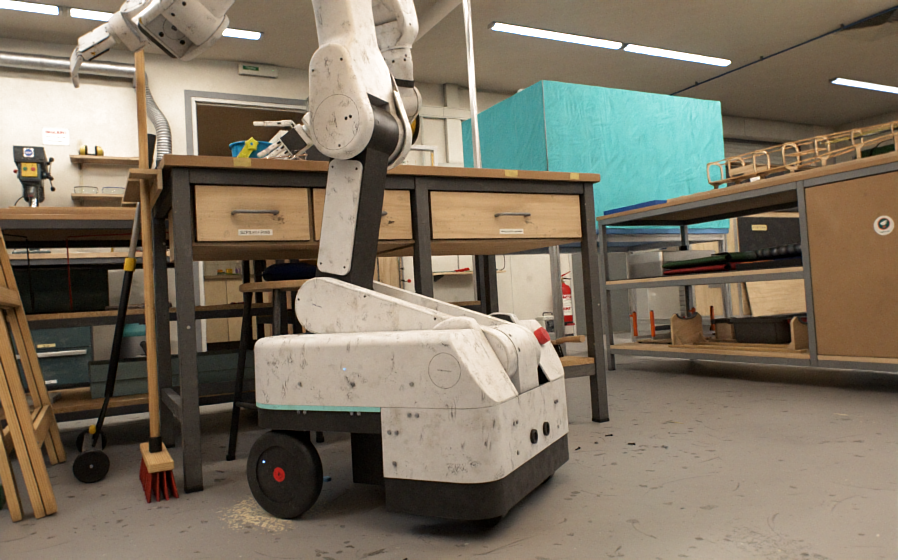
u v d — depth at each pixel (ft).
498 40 16.680
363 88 4.972
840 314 8.475
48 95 15.150
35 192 14.022
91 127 15.511
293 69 17.790
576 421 7.562
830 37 17.801
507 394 4.209
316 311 5.091
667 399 8.708
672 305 23.524
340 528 4.369
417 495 4.092
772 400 8.191
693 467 5.364
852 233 8.306
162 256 7.443
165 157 5.468
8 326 6.835
